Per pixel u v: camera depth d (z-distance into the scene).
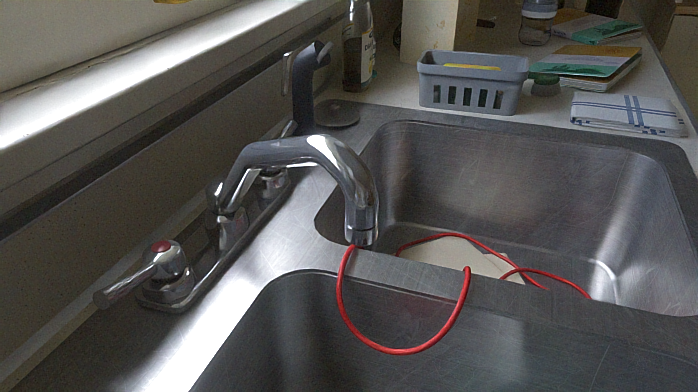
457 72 0.831
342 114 0.835
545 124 0.823
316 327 0.549
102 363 0.416
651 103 0.853
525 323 0.461
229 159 0.688
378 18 1.233
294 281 0.517
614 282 0.787
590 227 0.812
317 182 0.660
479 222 0.872
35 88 0.455
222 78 0.642
